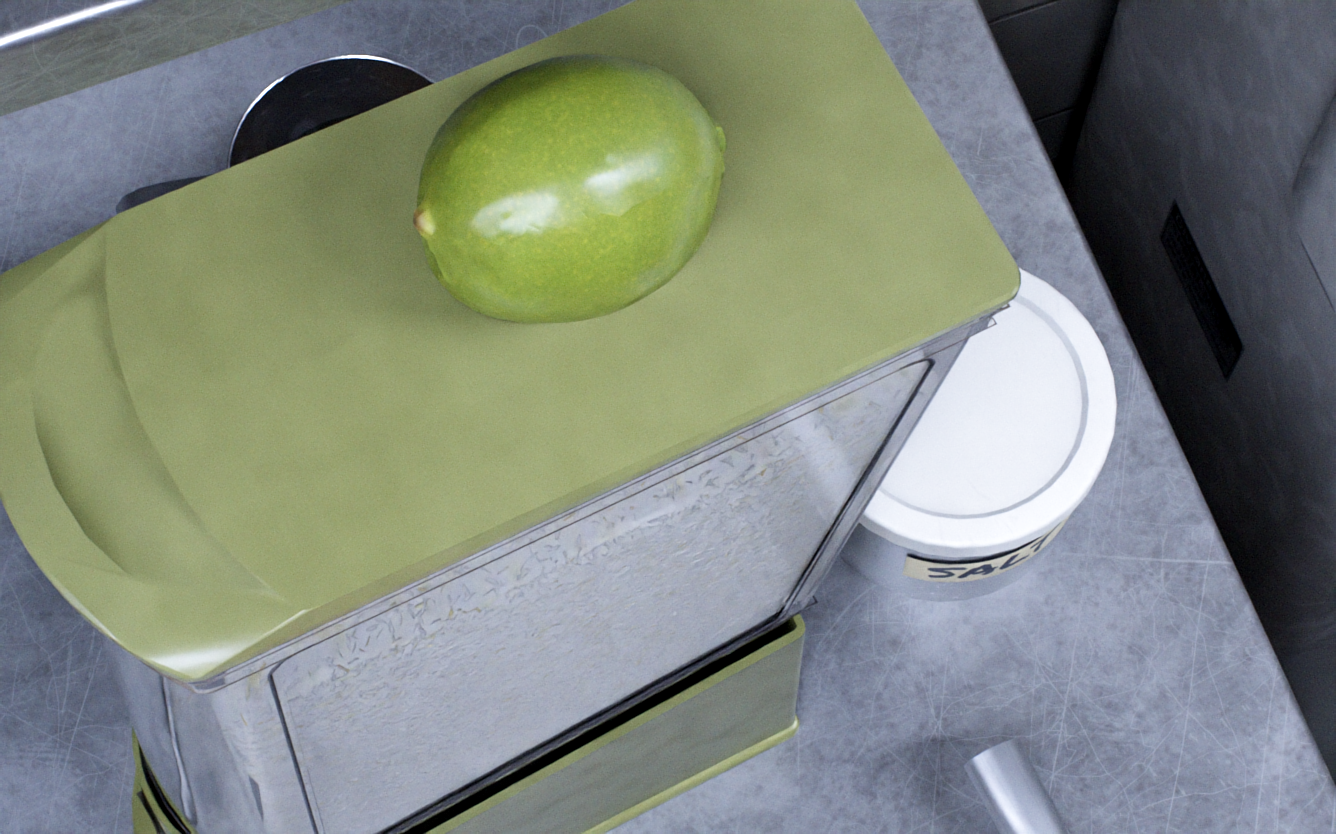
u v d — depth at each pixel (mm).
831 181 646
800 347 630
